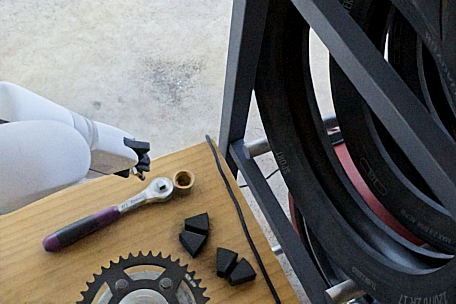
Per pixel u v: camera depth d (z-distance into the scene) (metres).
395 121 0.484
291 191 0.933
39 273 0.851
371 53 0.516
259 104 0.929
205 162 0.990
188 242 0.866
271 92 0.899
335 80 0.962
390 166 0.920
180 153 0.997
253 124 2.127
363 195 1.169
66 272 0.855
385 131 1.023
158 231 0.906
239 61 0.807
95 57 2.265
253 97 2.205
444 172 0.444
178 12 2.455
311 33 2.441
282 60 0.860
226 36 2.391
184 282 0.860
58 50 2.272
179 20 2.426
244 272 0.845
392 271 0.727
